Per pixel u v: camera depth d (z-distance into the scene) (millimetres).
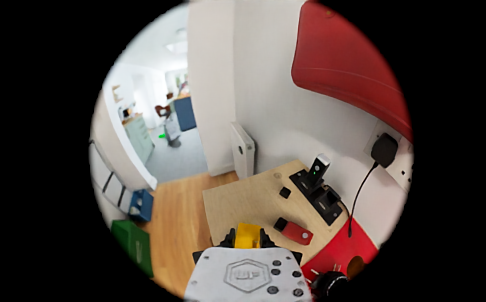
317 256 110
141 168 886
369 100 58
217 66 697
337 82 85
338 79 81
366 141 140
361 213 149
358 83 59
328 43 65
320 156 193
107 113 336
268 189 250
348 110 164
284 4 122
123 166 668
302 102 287
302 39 99
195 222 845
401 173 53
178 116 2294
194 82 698
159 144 1995
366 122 131
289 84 308
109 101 323
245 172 778
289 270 50
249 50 447
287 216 192
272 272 50
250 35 378
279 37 242
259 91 500
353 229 129
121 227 360
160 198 981
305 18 69
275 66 332
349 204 189
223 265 58
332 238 133
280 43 255
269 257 72
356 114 149
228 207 210
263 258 70
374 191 123
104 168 405
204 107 865
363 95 62
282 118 402
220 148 1191
